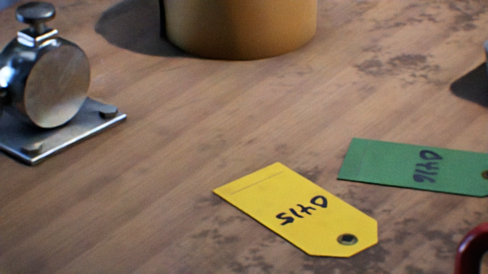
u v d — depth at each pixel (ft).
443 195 2.311
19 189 2.343
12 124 2.518
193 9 2.738
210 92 2.647
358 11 2.970
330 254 2.157
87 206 2.294
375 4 3.001
